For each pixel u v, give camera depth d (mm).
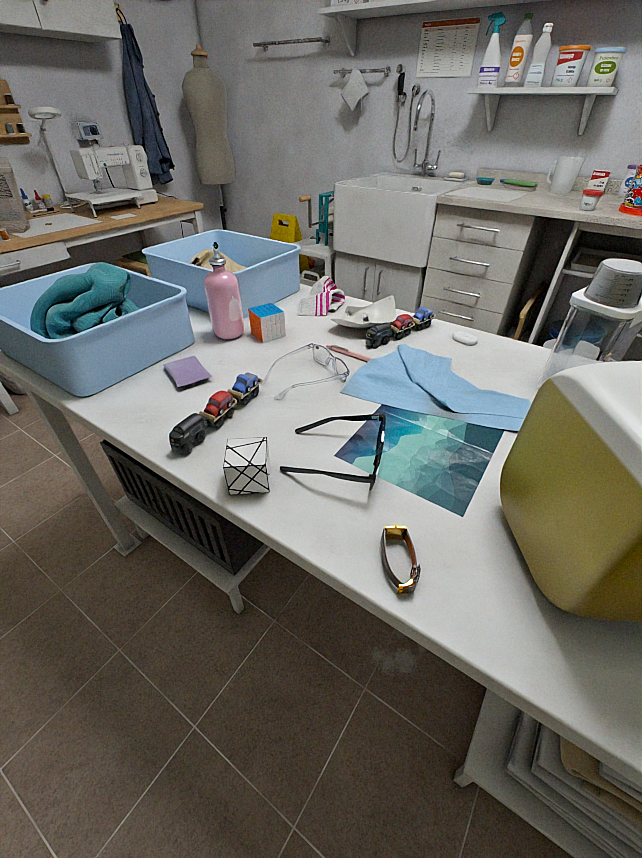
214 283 807
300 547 480
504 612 420
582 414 354
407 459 600
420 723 989
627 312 578
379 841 828
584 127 1829
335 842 826
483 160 2135
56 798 874
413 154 2312
